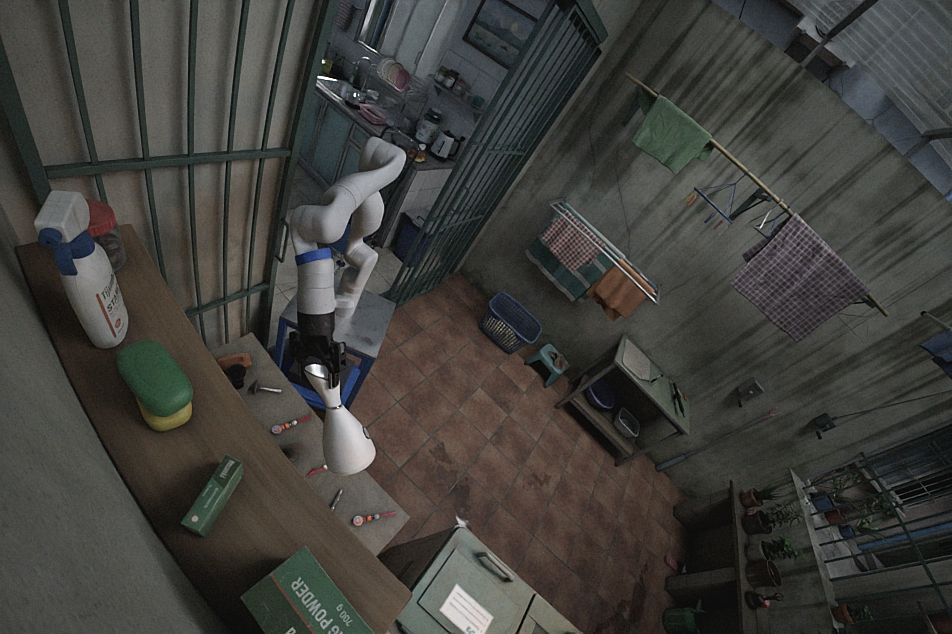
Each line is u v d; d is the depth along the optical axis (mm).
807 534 1724
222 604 282
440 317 2739
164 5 431
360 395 1957
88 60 406
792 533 1813
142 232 690
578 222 2258
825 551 3516
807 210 1653
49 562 86
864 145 1385
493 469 2070
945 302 1382
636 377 2256
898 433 1706
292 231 580
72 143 463
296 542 356
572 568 1843
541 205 2597
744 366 2178
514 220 2770
